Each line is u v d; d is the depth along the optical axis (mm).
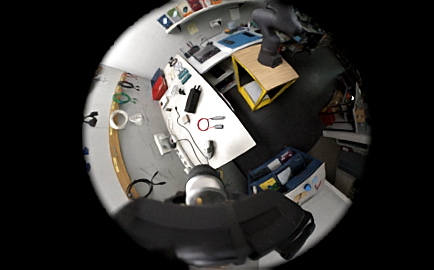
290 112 1061
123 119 183
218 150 443
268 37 148
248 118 1248
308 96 902
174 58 488
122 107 179
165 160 372
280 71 353
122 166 104
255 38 368
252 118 1233
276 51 225
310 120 949
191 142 481
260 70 388
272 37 140
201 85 434
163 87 455
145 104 394
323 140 857
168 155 416
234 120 409
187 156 490
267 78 386
